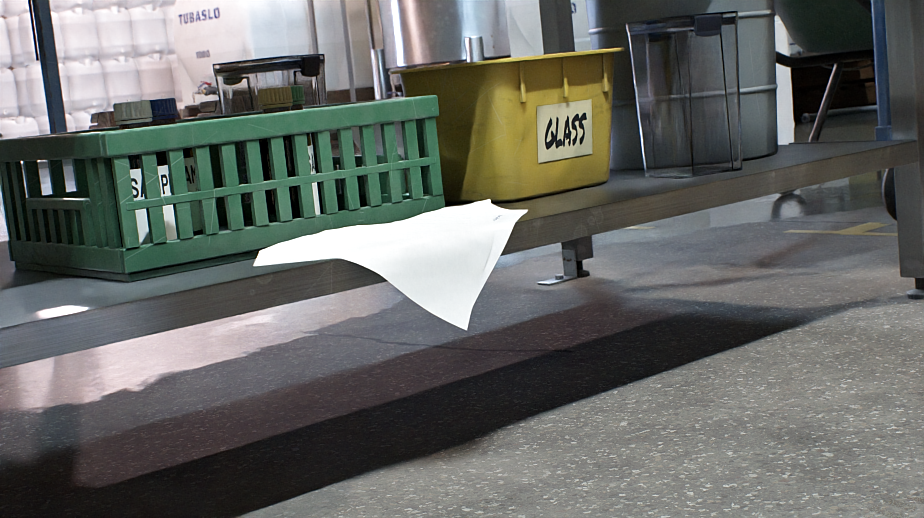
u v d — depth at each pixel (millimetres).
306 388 1679
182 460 1400
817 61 3234
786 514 1058
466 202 1547
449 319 1218
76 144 1173
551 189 1540
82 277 1222
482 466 1270
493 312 2077
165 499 1268
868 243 2382
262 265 1172
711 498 1114
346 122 1280
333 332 2045
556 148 1537
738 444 1257
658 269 2330
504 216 1367
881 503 1061
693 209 1492
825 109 3296
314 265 1155
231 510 1213
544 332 1880
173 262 1173
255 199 1222
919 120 1803
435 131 1352
